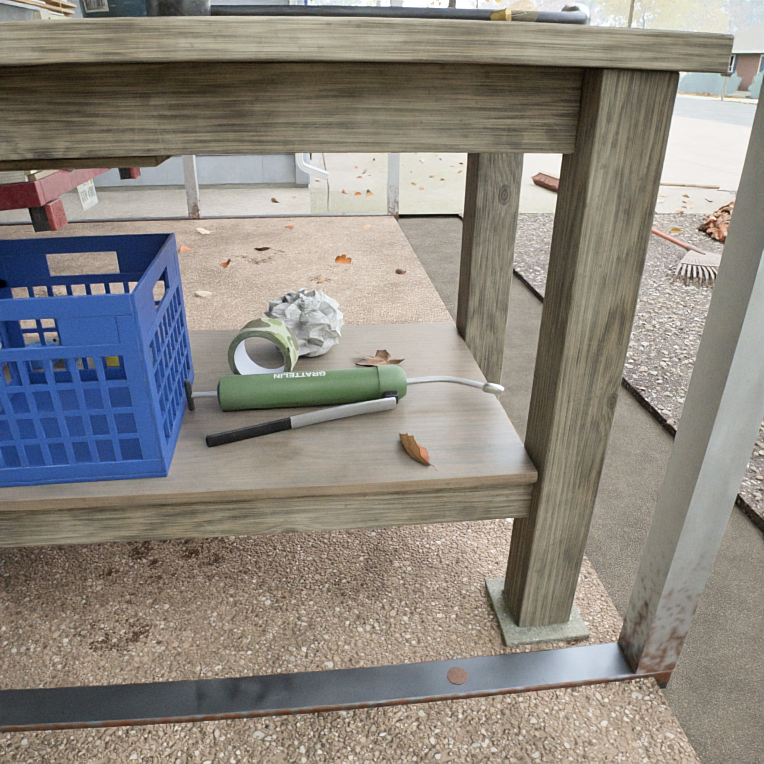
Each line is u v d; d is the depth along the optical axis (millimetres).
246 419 966
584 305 736
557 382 784
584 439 827
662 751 807
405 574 1105
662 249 3176
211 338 1249
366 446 901
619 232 699
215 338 1249
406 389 998
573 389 788
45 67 599
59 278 972
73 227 3454
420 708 868
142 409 777
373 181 4882
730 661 971
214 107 635
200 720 842
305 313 1127
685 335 2136
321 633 985
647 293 2535
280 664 931
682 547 791
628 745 816
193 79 620
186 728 833
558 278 765
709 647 996
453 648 962
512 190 1142
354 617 1016
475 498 884
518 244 3205
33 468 792
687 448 760
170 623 996
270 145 658
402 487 834
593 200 678
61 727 821
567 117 678
